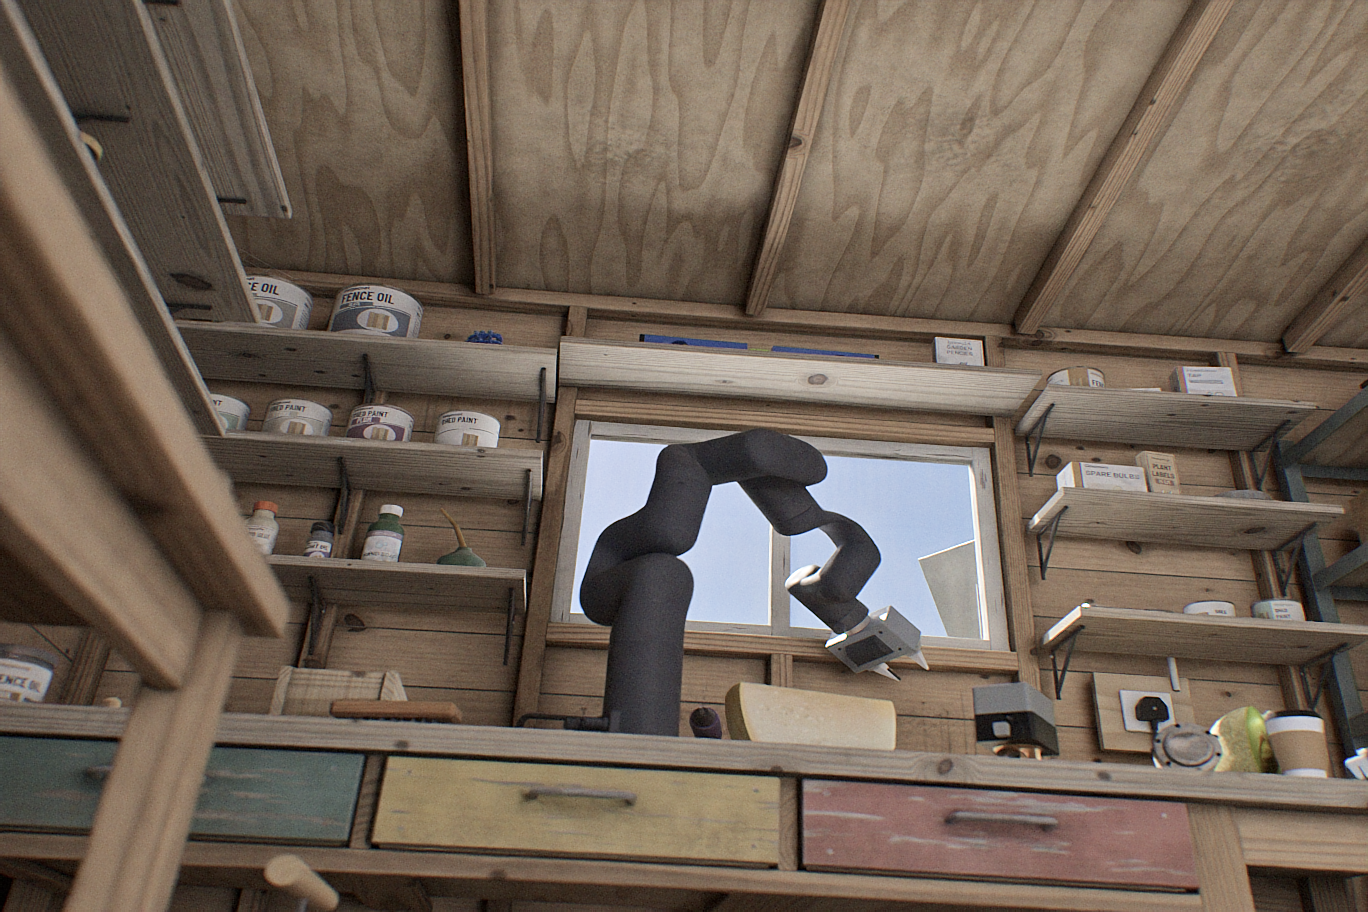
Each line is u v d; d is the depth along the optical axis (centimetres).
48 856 146.1
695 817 152.0
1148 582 247.9
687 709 225.7
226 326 234.4
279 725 153.0
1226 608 228.1
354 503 238.3
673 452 189.9
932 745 225.9
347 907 203.2
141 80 156.5
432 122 230.4
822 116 225.9
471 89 216.1
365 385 250.7
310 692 176.8
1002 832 154.2
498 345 237.2
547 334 269.5
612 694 164.7
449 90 223.7
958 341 257.6
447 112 228.2
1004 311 272.5
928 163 235.1
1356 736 224.2
